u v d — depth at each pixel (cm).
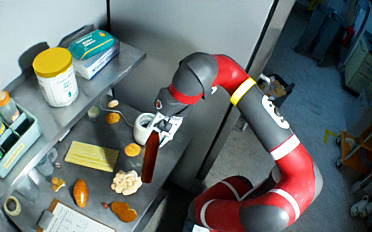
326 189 218.8
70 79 71.0
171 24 92.1
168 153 118.7
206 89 59.2
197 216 78.8
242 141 242.5
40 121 70.1
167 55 104.1
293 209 50.1
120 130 122.5
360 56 297.6
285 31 419.0
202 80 56.0
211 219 69.7
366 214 189.3
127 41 109.7
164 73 112.5
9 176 56.4
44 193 94.3
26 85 78.2
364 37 294.8
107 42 84.8
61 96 71.9
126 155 114.2
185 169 165.3
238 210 58.7
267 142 61.7
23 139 59.2
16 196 89.4
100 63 86.1
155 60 109.6
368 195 202.7
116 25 105.9
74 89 75.5
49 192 95.2
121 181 100.2
